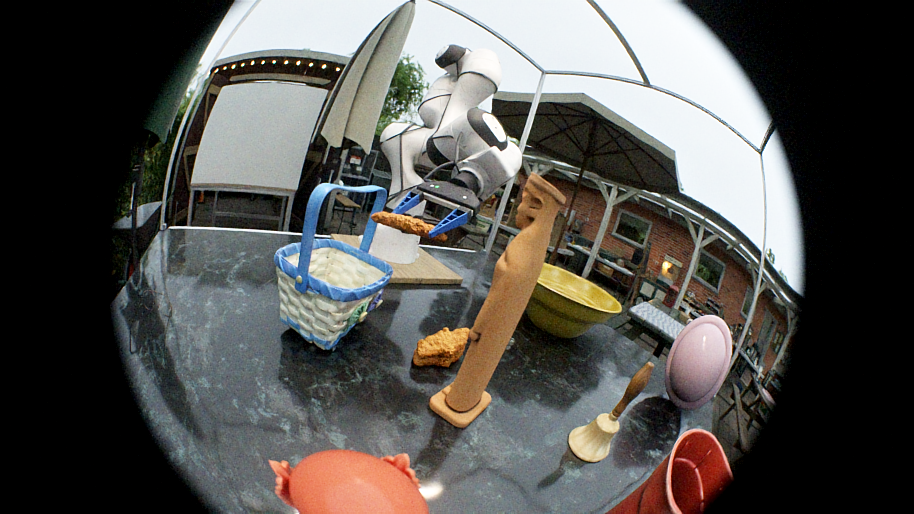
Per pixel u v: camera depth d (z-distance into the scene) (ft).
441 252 3.613
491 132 1.607
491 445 0.957
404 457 0.488
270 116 4.524
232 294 1.214
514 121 10.102
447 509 0.602
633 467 0.806
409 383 1.203
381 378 1.170
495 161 1.465
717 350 1.022
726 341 1.058
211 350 0.764
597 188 21.221
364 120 4.219
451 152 1.809
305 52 6.584
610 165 10.498
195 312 0.872
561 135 10.474
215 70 3.397
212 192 11.447
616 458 0.902
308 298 1.056
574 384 1.550
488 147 1.660
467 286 2.708
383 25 3.456
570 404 1.337
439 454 0.852
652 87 2.063
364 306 1.204
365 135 4.372
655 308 6.378
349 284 1.601
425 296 2.190
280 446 0.594
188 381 0.489
